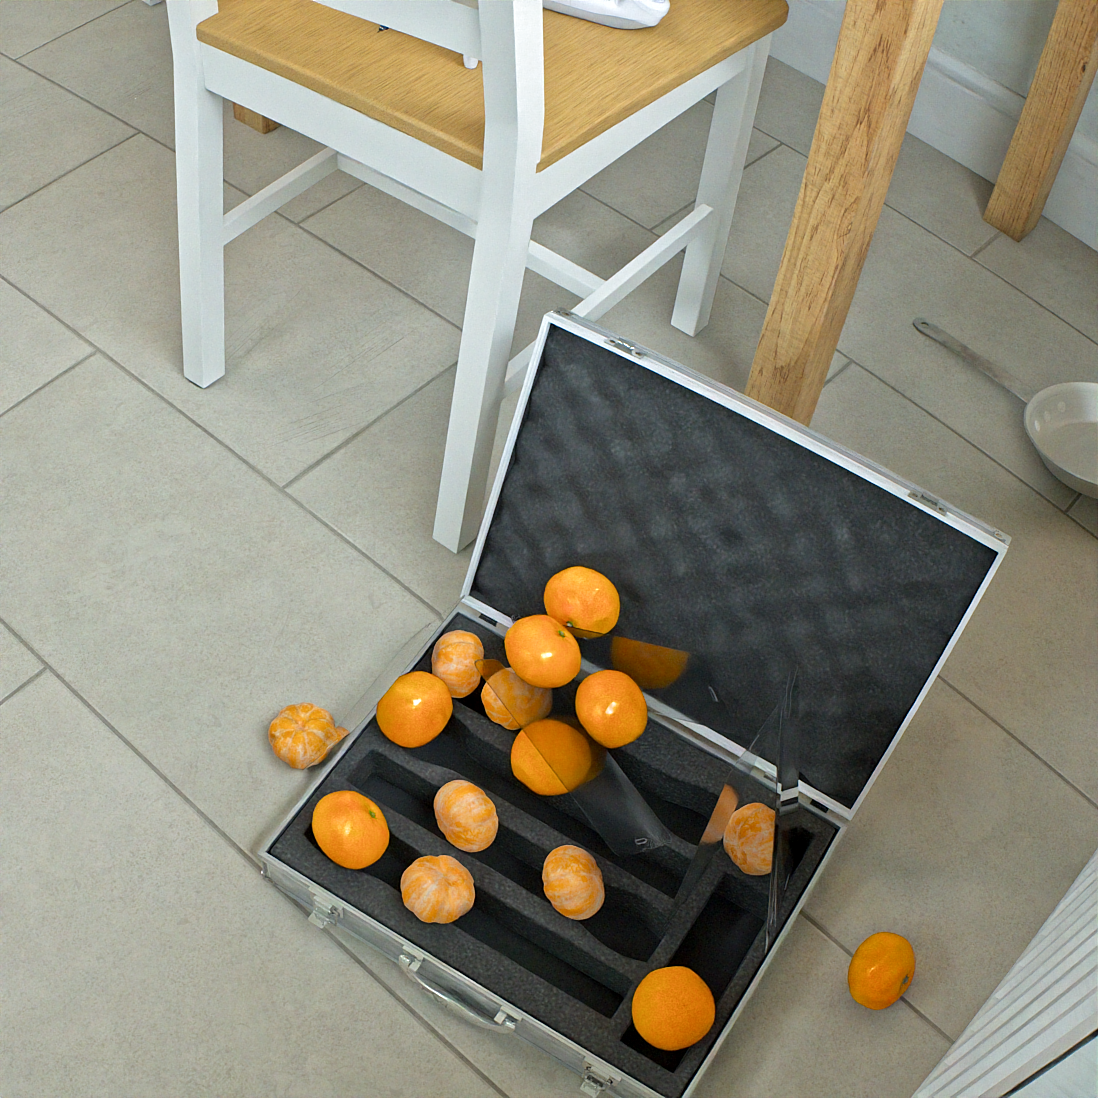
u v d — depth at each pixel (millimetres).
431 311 1545
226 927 1202
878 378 1500
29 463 1449
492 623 1283
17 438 1466
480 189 1041
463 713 1233
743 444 1054
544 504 1196
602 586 1155
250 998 1172
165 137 1716
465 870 1136
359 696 1308
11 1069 1144
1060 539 1393
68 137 1725
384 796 1248
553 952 1170
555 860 1118
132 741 1289
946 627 1042
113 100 1763
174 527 1404
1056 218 1643
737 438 1051
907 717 1091
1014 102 1567
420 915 1120
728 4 1124
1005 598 1356
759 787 1195
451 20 904
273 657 1329
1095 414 1462
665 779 1210
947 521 979
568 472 1157
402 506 1411
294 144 1701
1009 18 1486
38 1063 1146
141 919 1207
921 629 1051
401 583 1367
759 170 1679
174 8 1098
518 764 1166
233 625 1347
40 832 1247
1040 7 1438
